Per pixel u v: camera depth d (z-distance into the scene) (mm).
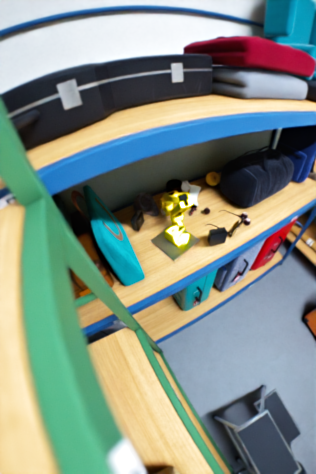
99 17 361
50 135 289
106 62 283
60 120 275
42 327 86
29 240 130
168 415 428
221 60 368
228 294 1498
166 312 1465
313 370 1059
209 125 275
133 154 257
